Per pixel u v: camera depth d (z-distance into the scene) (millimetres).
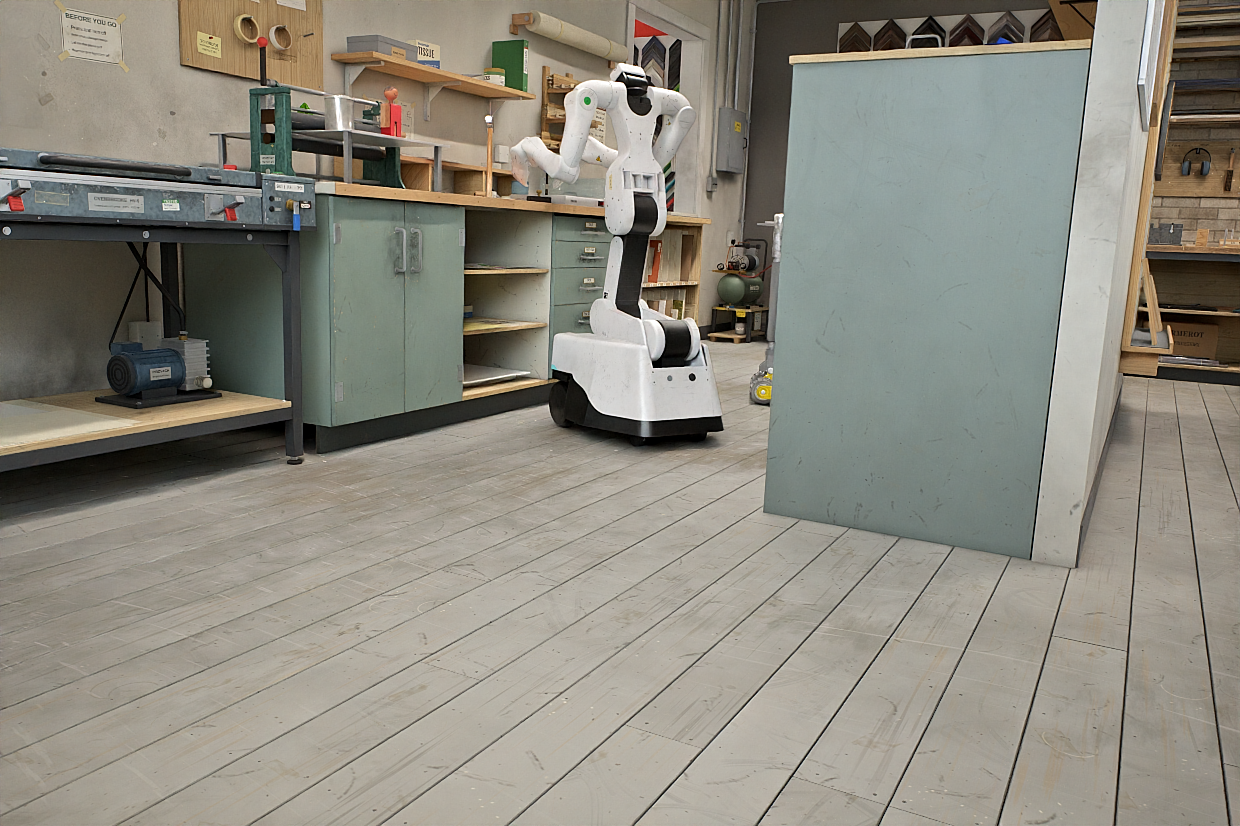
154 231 2600
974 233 2418
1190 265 6619
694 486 3061
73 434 2488
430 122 4587
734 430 4008
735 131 7544
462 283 3743
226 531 2424
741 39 7556
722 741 1500
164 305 3328
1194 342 6425
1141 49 2219
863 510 2649
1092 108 2251
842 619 2013
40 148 3021
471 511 2685
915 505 2579
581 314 4554
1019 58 2317
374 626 1881
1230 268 6511
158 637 1791
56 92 3044
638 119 3728
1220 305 6566
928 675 1765
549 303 4339
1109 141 2243
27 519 2456
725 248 7886
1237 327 6536
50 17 3001
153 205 2539
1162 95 3697
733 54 7568
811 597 2133
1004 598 2177
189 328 3523
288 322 3053
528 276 4374
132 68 3254
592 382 3649
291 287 3029
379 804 1300
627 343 3606
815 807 1334
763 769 1425
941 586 2237
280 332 3302
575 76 5635
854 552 2462
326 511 2630
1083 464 2361
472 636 1854
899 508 2601
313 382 3258
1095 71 2238
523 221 4347
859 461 2636
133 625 1840
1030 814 1338
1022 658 1856
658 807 1318
